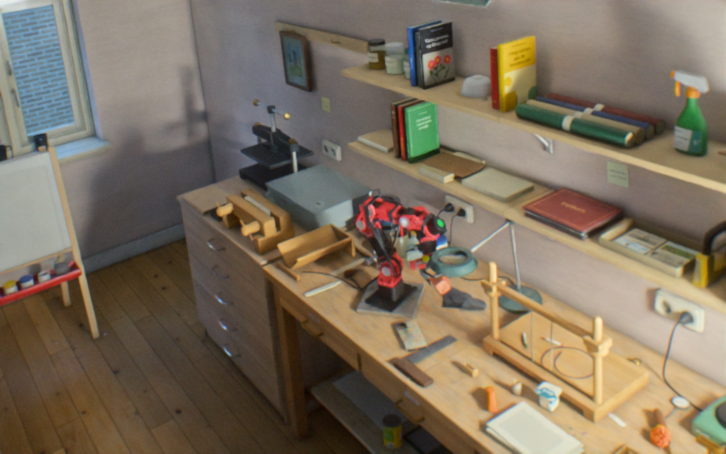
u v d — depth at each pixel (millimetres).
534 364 2312
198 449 3302
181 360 3930
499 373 2351
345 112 3668
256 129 4047
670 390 2207
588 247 2212
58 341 4204
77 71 4864
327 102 3790
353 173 3729
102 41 4755
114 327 4286
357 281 2952
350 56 3521
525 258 2809
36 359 4060
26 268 4705
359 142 3235
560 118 2230
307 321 2910
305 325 2945
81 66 4844
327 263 3109
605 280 2503
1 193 3958
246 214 3352
